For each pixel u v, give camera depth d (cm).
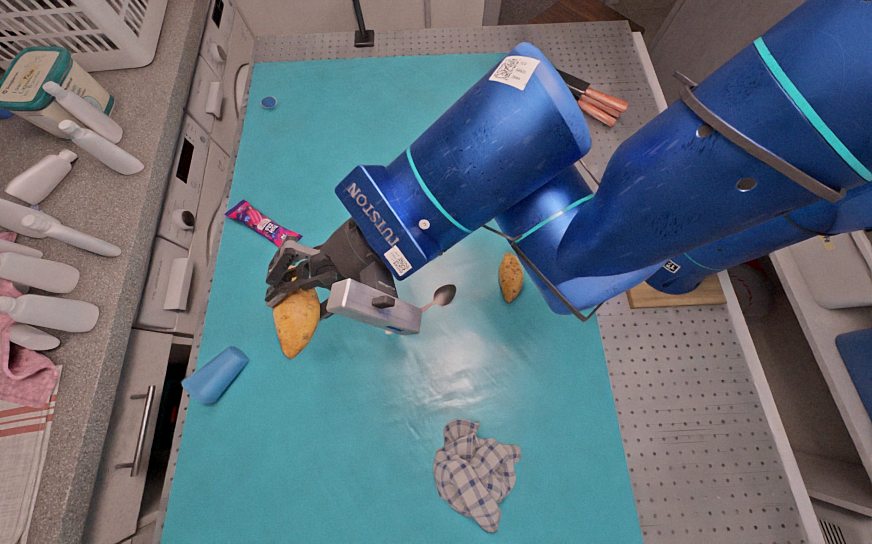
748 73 17.2
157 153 72.4
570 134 21.3
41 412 53.7
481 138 22.2
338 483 59.8
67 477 51.2
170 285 76.7
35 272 55.5
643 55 95.7
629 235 23.8
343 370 66.4
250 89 92.1
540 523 57.5
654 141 21.4
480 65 94.4
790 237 45.1
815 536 56.8
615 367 66.2
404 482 59.7
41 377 55.2
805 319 83.4
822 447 109.1
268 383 65.7
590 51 96.0
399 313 28.7
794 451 116.8
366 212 25.1
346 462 60.9
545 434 62.2
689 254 59.0
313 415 63.7
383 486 59.6
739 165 17.9
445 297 71.0
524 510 58.1
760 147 16.9
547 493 59.0
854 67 14.0
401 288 72.1
